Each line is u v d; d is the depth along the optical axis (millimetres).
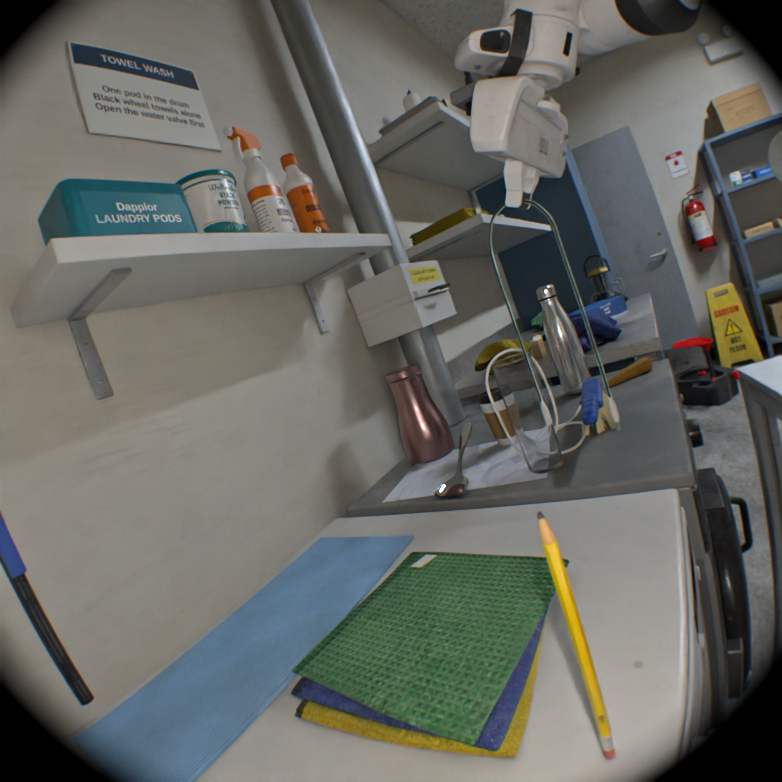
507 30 395
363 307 1078
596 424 710
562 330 948
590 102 3334
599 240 2162
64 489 506
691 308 3093
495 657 306
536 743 246
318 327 972
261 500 739
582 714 254
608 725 211
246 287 805
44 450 498
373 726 299
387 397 1117
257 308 843
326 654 380
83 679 454
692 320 3108
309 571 603
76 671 421
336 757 287
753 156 2826
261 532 722
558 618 351
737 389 2520
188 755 318
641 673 265
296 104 1129
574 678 285
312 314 967
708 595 502
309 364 919
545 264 2121
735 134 2632
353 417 989
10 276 509
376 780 257
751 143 2807
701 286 3270
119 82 695
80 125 628
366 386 1058
